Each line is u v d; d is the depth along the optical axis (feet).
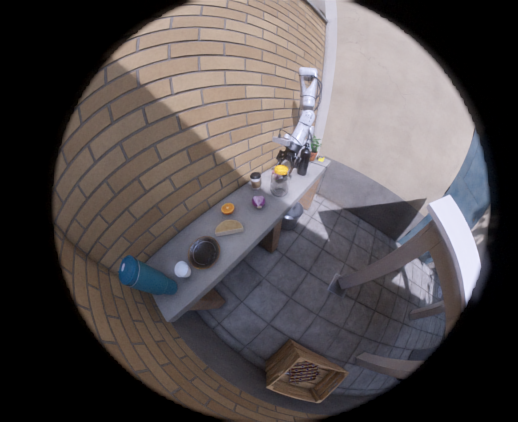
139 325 0.552
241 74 1.202
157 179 1.191
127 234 1.000
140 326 0.553
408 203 2.931
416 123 1.494
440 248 0.566
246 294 3.016
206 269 1.489
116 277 0.775
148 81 0.442
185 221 1.884
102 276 0.471
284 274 3.462
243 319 2.508
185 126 1.159
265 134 2.406
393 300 2.327
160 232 1.514
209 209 2.215
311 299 2.918
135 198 1.004
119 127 0.481
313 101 1.641
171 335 0.945
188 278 1.360
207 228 1.940
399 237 3.746
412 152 2.088
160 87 0.605
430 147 1.464
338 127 3.486
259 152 2.572
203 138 1.462
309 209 5.221
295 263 3.700
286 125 2.760
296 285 3.228
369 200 4.188
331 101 3.024
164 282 0.981
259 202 2.157
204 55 0.661
